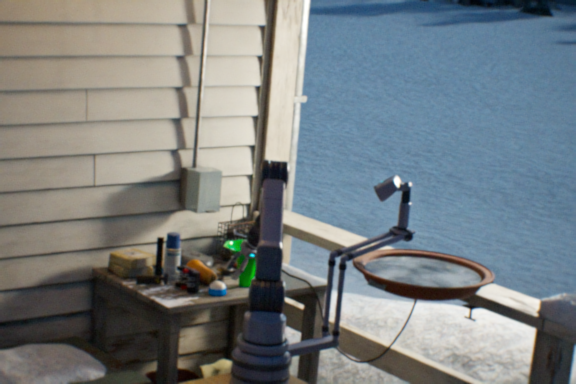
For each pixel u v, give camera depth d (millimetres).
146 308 3906
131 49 4045
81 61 3946
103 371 3724
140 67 4086
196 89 4252
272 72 4401
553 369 3505
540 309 3530
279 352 3435
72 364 3668
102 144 4055
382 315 4712
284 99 4461
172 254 4034
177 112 4212
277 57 4400
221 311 4521
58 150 3955
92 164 4053
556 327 3454
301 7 4419
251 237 3845
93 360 3770
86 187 4062
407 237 3717
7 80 3789
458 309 4621
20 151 3870
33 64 3839
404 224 3727
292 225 4333
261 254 3454
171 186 4271
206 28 4173
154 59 4119
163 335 3842
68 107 3947
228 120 4366
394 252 3797
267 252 3456
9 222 3897
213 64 4268
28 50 3811
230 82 4322
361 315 4770
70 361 3687
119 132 4090
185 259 4191
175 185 4281
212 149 4351
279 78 4426
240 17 4290
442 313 4604
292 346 3521
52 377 3601
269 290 3416
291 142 4573
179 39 4157
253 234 3837
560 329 3443
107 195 4113
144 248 4256
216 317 4510
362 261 3672
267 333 3422
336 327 3588
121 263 4043
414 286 3438
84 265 4113
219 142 4351
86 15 3911
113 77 4026
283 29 4390
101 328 4167
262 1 4342
